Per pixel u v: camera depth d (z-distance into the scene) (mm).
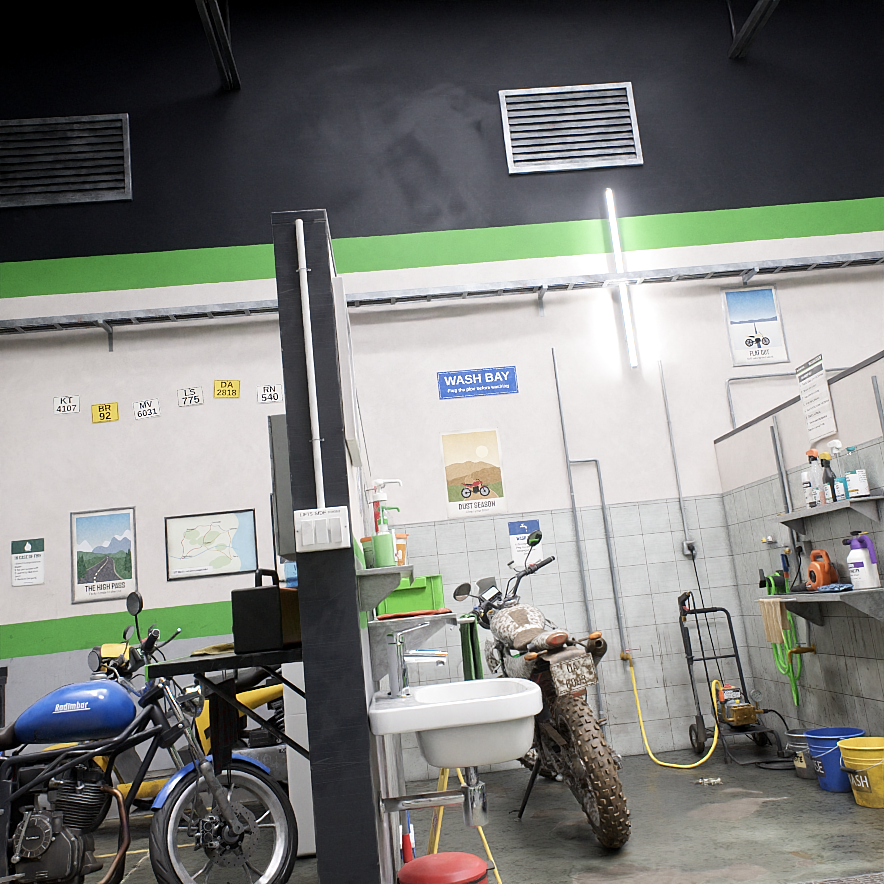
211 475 5925
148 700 3569
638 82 6675
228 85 6434
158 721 3542
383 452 6018
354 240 6307
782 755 5193
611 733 5729
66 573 5751
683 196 6511
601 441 6114
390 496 5961
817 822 3807
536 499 6011
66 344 6048
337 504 1932
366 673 2073
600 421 6142
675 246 6430
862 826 3688
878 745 4165
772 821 3888
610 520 6001
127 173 6282
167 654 5686
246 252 6246
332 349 2000
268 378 6076
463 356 6182
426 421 6076
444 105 6552
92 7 6553
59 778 3470
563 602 5876
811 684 5027
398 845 3721
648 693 5790
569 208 6444
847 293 6428
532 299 6292
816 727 5017
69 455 5901
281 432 2203
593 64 6684
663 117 6629
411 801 2064
